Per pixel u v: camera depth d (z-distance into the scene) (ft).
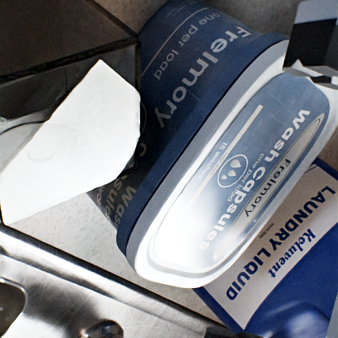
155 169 1.194
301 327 1.632
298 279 1.592
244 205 1.332
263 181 1.325
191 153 1.154
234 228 1.358
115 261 1.711
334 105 1.327
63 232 1.532
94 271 1.686
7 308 1.500
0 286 1.469
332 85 0.485
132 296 1.846
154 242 1.220
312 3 0.457
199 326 2.174
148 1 1.310
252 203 1.346
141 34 1.326
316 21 0.448
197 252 1.324
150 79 1.276
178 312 2.044
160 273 1.277
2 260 1.473
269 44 1.157
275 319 1.594
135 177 1.234
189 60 1.234
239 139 1.199
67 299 1.688
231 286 1.672
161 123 1.230
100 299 1.773
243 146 1.218
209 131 1.144
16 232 1.457
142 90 1.281
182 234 1.258
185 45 1.252
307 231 1.634
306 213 1.657
